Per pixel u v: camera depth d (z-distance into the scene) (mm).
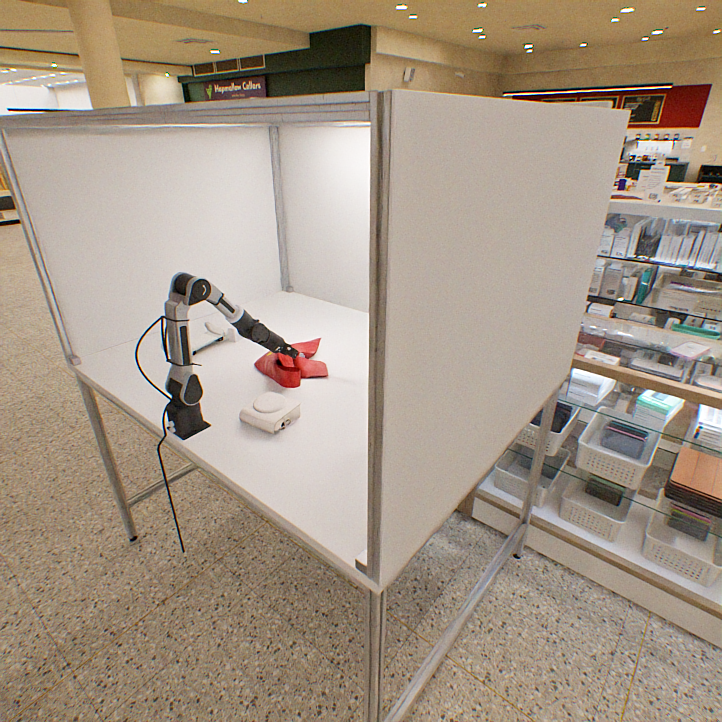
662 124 10906
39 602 1822
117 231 1689
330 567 1958
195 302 1157
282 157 2105
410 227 582
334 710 1477
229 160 1955
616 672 1575
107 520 2202
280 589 1866
